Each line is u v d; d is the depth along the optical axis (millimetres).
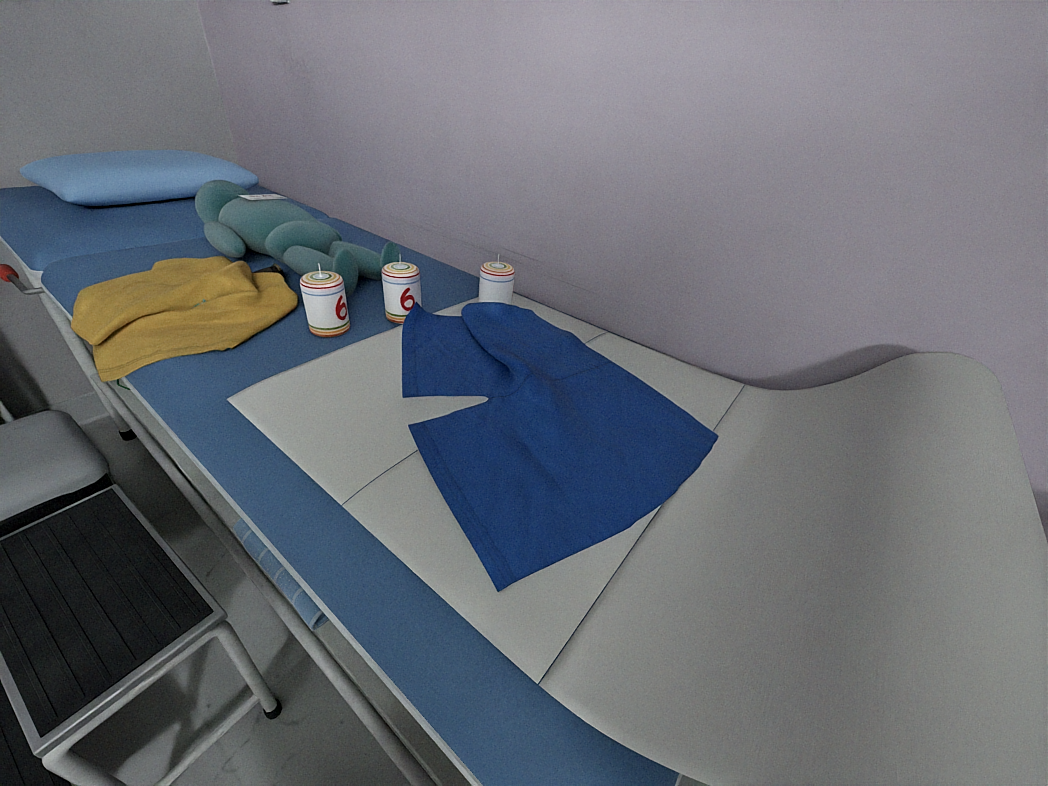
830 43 482
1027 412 506
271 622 974
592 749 266
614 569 356
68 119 1117
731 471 452
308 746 807
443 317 677
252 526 414
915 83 456
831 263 562
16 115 1052
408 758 611
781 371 654
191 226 947
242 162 1421
